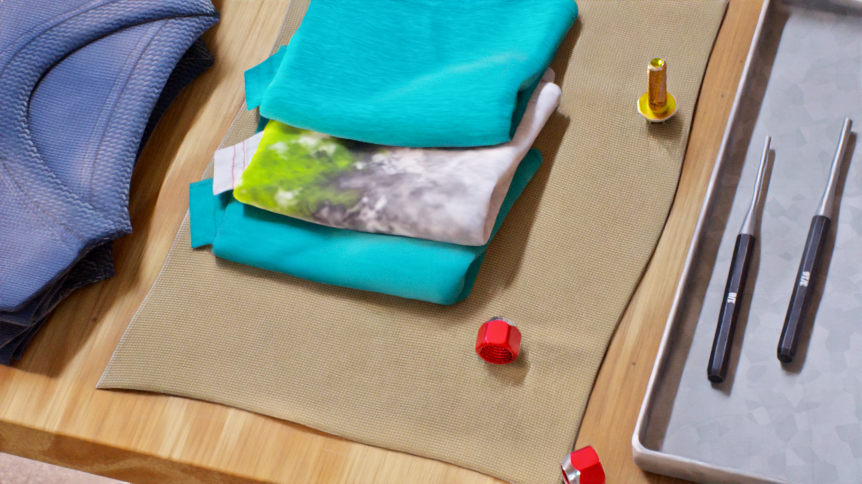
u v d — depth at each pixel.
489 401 1.240
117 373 1.267
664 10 1.371
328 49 1.348
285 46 1.371
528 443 1.224
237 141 1.347
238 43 1.388
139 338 1.276
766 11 1.343
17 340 1.274
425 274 1.261
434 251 1.268
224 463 1.234
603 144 1.325
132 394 1.262
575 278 1.277
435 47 1.357
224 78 1.374
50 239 1.281
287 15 1.394
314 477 1.225
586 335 1.256
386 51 1.354
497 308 1.271
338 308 1.278
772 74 1.339
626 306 1.266
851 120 1.307
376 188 1.282
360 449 1.232
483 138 1.293
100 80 1.345
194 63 1.374
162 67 1.344
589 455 1.196
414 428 1.234
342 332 1.269
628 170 1.313
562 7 1.362
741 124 1.320
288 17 1.393
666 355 1.234
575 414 1.231
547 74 1.343
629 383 1.240
